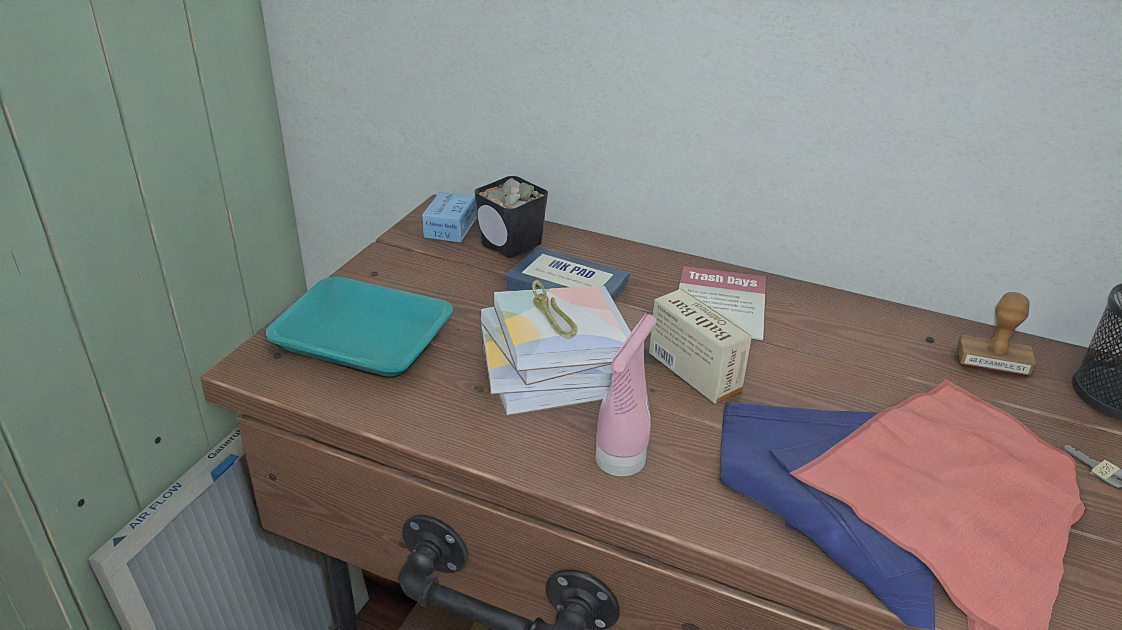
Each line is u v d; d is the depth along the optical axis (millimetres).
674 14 885
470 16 978
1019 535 670
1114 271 841
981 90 807
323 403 784
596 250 1017
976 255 886
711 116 924
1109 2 734
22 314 886
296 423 785
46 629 1086
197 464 1178
